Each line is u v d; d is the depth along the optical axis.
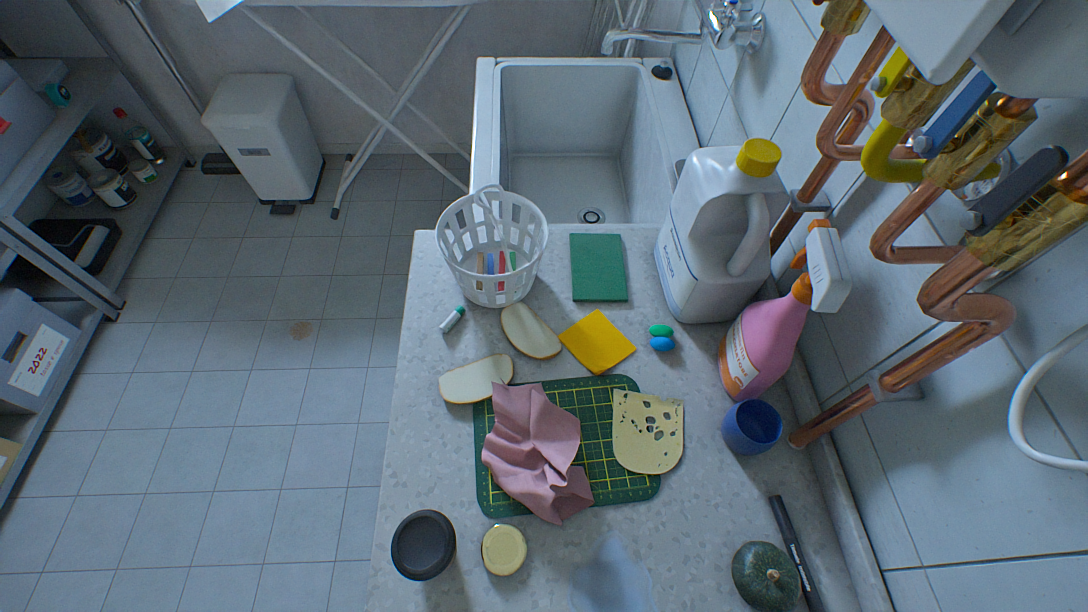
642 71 1.182
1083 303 0.344
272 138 1.762
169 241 1.946
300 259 1.914
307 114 2.074
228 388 1.618
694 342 0.733
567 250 0.824
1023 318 0.386
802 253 0.536
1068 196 0.245
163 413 1.566
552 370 0.703
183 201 2.064
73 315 1.651
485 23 1.776
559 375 0.699
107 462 1.480
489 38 1.824
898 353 0.514
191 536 1.377
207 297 1.808
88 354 1.672
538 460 0.628
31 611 1.272
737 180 0.586
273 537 1.380
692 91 1.099
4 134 1.423
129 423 1.546
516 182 1.345
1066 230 0.256
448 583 0.556
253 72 1.905
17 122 1.461
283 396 1.607
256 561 1.347
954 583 0.451
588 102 1.276
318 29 1.773
